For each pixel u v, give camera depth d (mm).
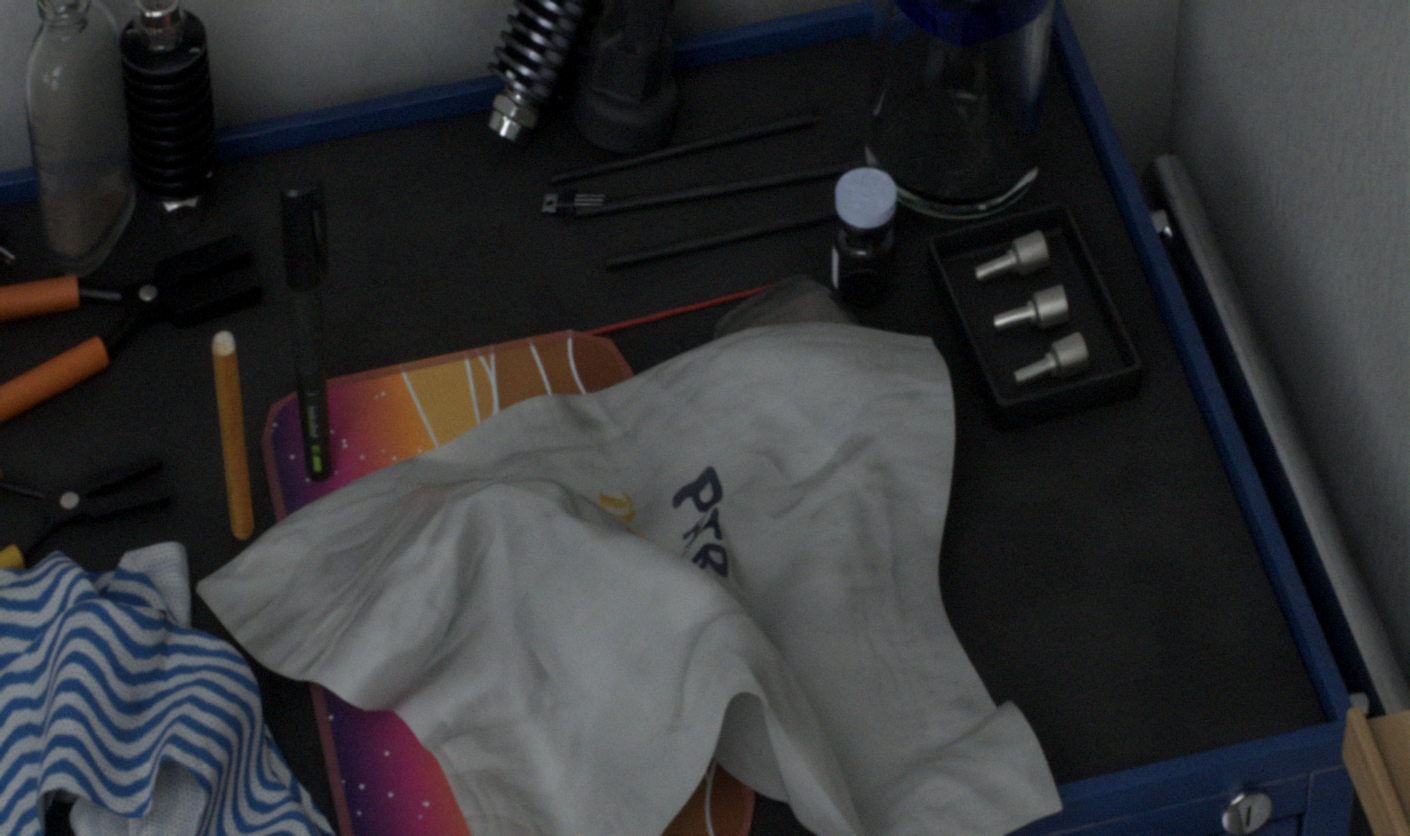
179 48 1844
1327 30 1855
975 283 1877
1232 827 1709
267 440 1818
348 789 1693
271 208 1916
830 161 1933
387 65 1965
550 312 1872
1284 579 1752
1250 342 1949
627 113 1916
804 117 1945
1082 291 1873
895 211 1911
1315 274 1922
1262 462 1910
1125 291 1877
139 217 1913
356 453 1813
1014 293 1872
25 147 1940
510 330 1864
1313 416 1956
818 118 1948
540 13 1915
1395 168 1794
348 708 1720
